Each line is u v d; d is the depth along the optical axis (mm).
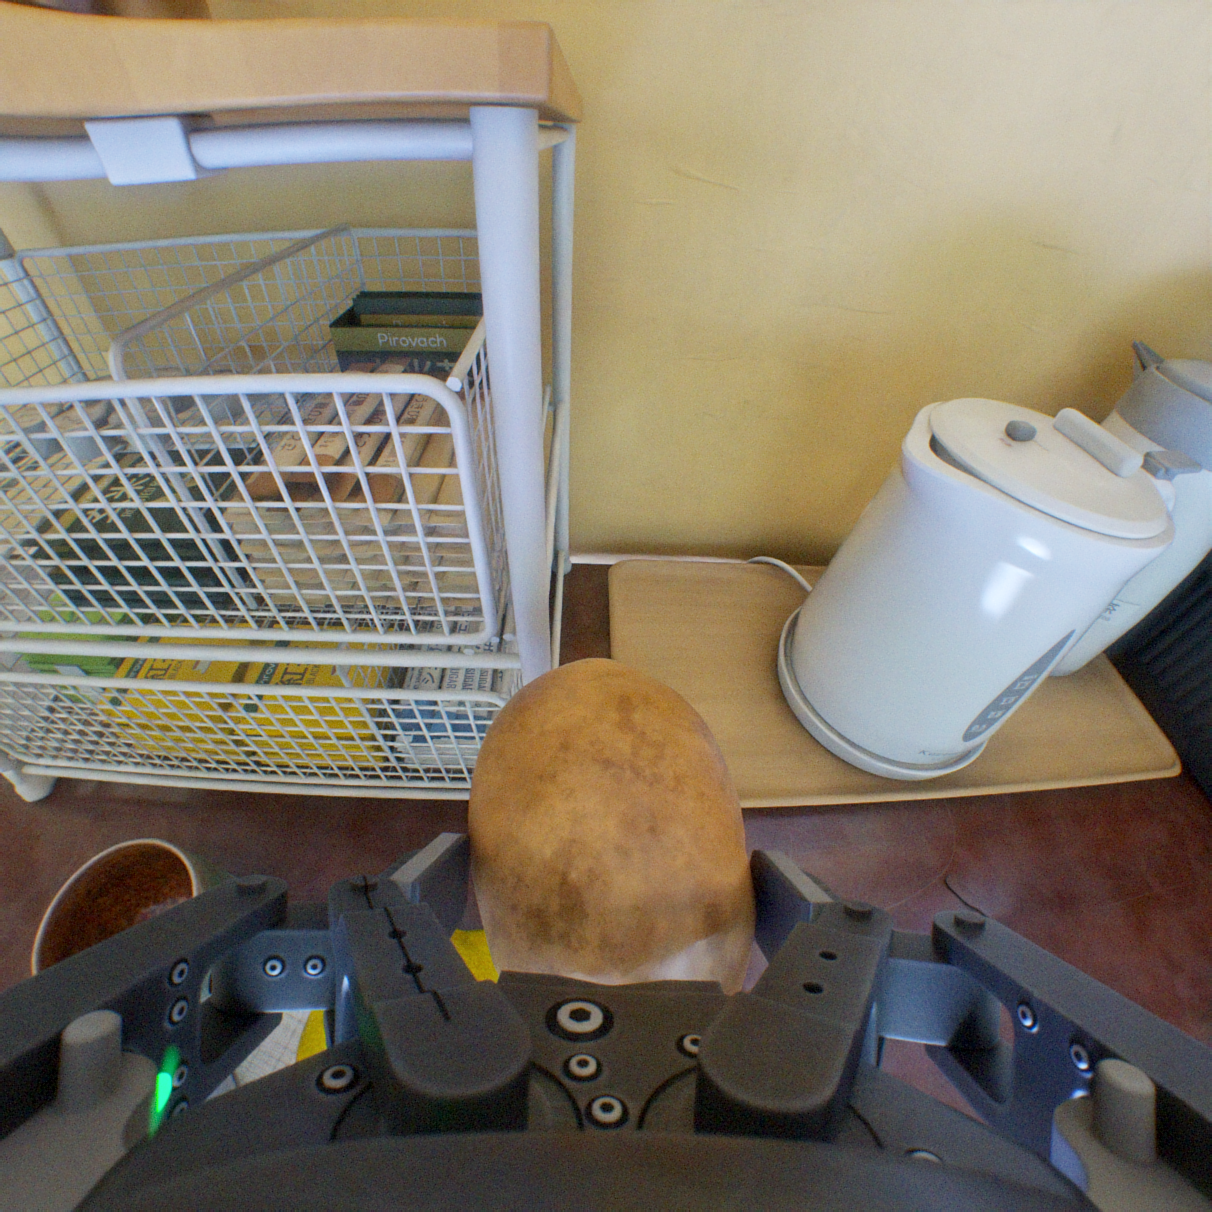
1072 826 318
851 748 321
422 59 63
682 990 63
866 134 251
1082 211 273
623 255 300
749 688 374
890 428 396
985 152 253
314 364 339
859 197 276
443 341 213
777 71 230
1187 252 285
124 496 169
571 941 97
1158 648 380
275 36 59
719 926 100
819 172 266
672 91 237
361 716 250
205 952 59
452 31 61
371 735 265
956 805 326
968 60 221
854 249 298
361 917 64
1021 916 276
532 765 119
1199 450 260
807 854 298
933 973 74
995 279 309
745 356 351
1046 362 352
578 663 146
